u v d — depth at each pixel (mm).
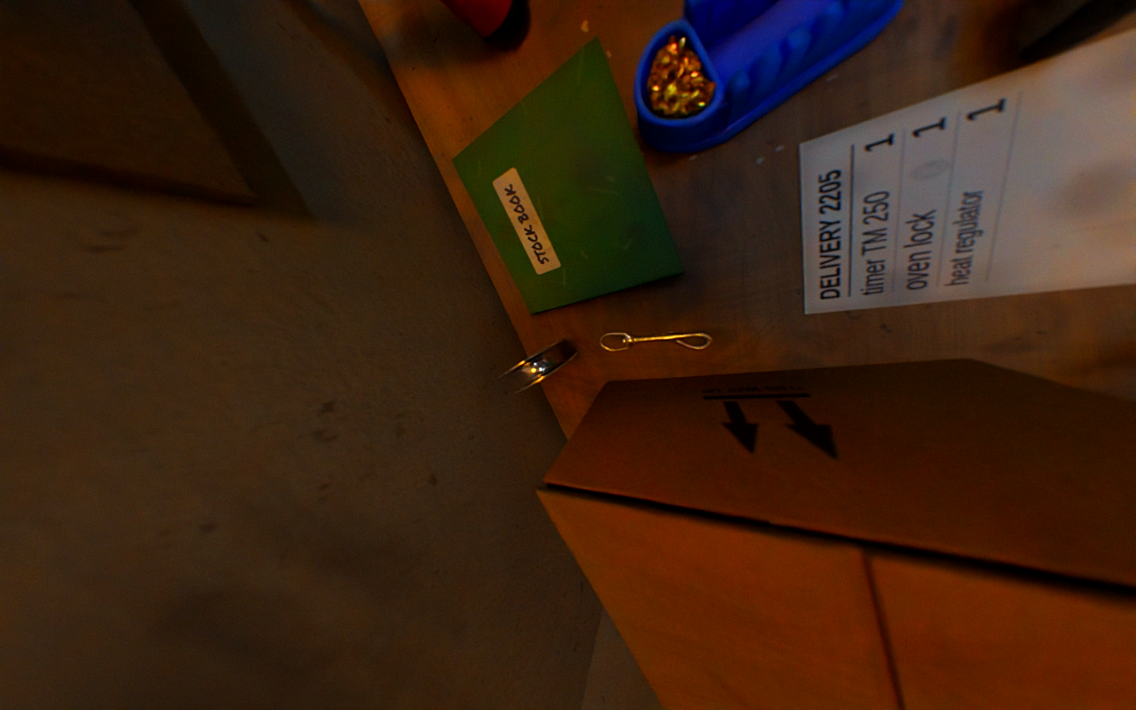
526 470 269
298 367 136
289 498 122
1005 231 127
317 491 131
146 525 91
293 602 115
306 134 169
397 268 200
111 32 103
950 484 83
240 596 104
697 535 95
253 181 140
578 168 180
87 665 78
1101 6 88
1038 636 61
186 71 128
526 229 215
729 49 138
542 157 187
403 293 199
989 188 124
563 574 278
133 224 104
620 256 192
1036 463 83
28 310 84
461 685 165
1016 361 143
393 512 157
